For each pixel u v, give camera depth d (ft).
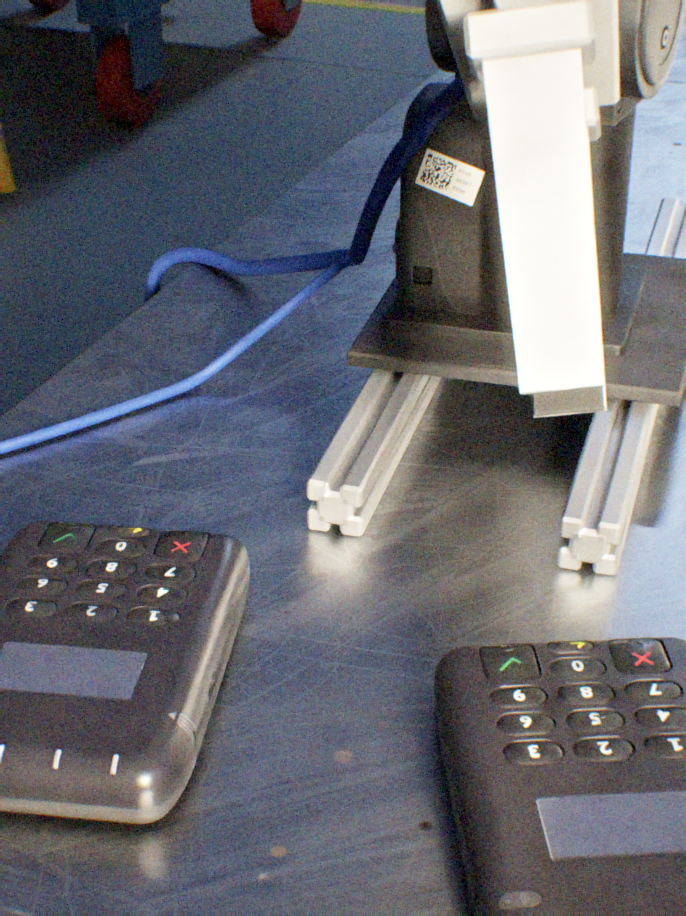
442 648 1.687
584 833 1.353
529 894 1.293
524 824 1.362
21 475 1.998
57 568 1.697
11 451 2.049
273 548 1.852
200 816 1.474
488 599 1.762
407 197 2.097
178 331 2.343
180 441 2.067
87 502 1.942
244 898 1.387
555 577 1.797
